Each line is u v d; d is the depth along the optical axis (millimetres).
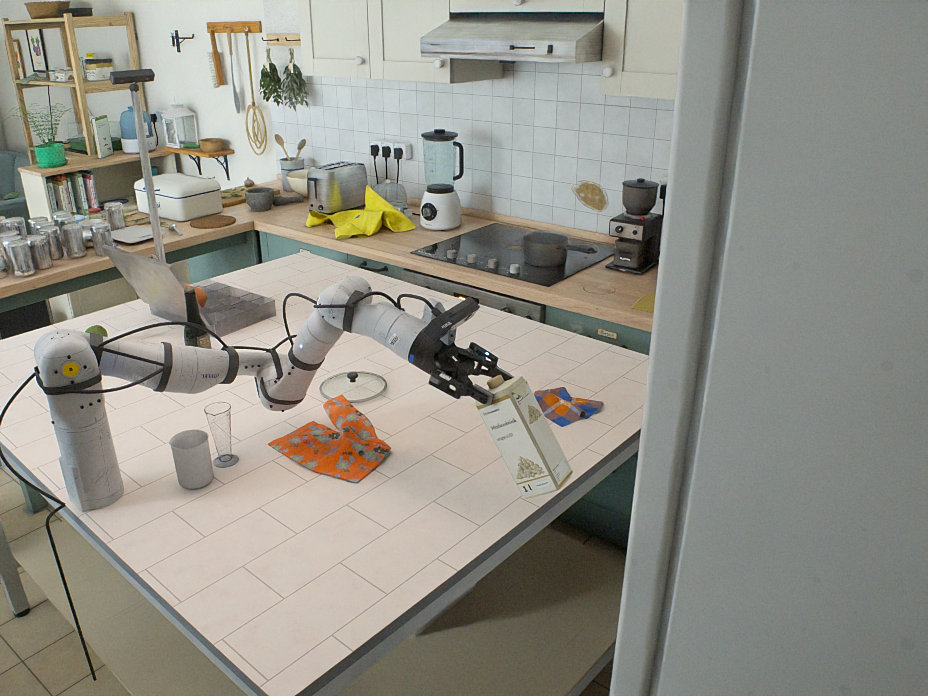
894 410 620
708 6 609
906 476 630
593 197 2810
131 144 4262
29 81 4546
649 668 901
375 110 3358
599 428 1620
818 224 611
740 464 729
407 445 1562
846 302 617
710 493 761
